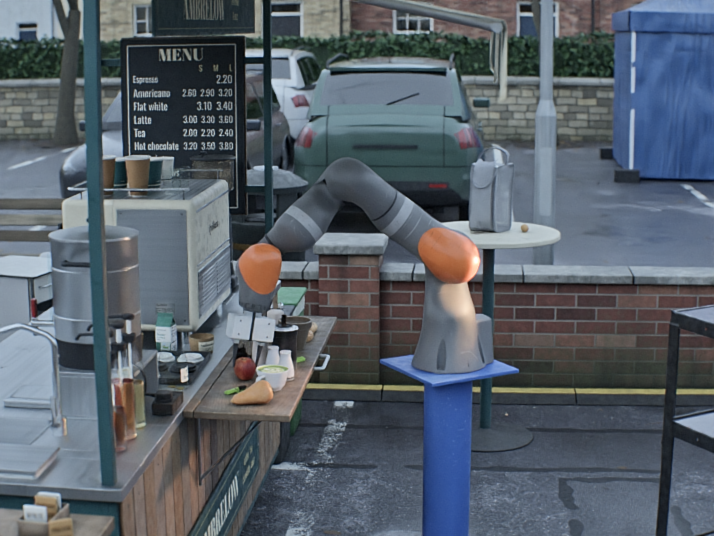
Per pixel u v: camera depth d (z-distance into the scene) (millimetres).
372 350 6964
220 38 5233
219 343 4342
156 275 4263
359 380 7001
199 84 5275
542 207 10093
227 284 4789
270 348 3929
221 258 4657
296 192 7965
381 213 3942
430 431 4126
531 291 6878
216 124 5298
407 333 6986
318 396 6865
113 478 2958
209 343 4181
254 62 5245
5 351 4213
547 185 10058
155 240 4242
